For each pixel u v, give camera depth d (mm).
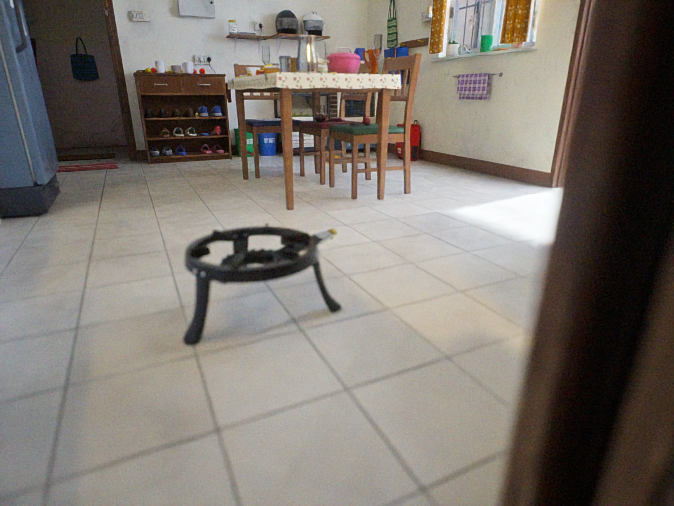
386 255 1831
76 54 5112
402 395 981
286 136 2388
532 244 1964
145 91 3988
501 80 3395
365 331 1245
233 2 4360
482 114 3629
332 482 761
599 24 281
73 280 1587
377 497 733
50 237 2064
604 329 371
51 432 874
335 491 744
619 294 364
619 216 327
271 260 1363
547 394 368
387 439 856
